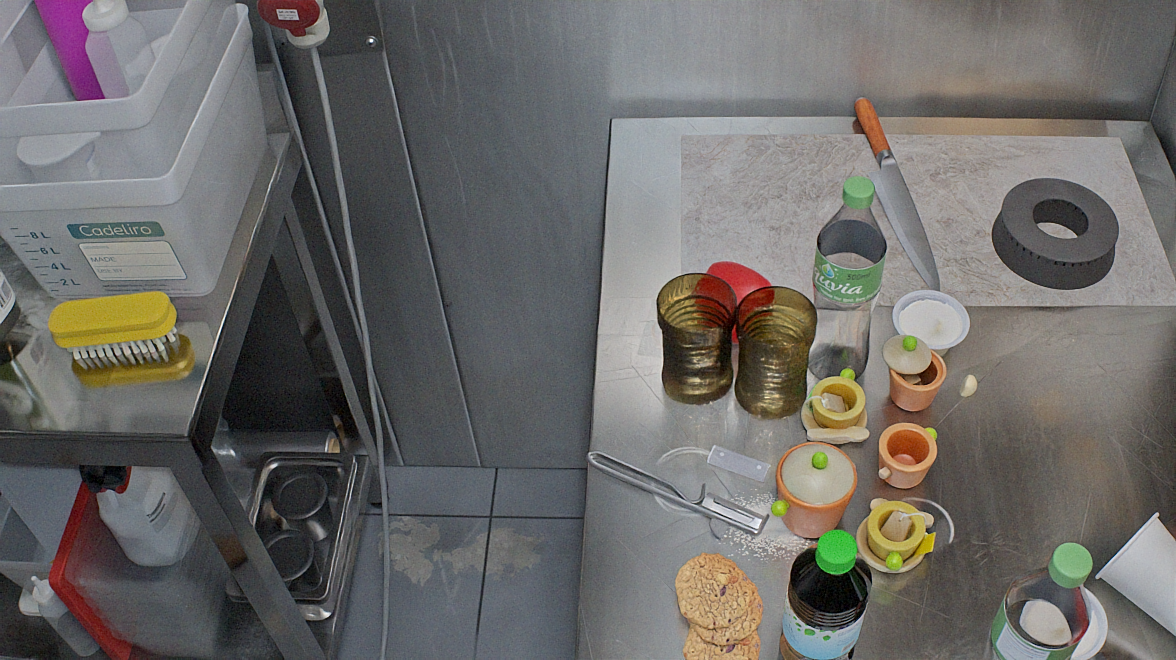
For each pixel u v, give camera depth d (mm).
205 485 1302
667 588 1053
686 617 1006
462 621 1953
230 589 1688
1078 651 945
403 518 2099
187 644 1759
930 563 1048
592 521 1106
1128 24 1363
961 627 1002
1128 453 1109
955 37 1402
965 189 1374
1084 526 1059
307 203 1678
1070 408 1151
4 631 1784
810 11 1390
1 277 1272
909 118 1470
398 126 1564
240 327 1341
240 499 1939
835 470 1023
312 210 1688
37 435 1206
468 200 1659
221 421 2101
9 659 1755
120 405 1220
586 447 2094
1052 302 1246
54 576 1546
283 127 1506
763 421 1170
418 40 1454
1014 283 1269
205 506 1337
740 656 983
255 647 1751
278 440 1932
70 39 1288
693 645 1003
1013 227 1267
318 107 1545
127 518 1574
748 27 1414
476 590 1992
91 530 1644
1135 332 1211
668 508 1110
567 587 1985
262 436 1941
